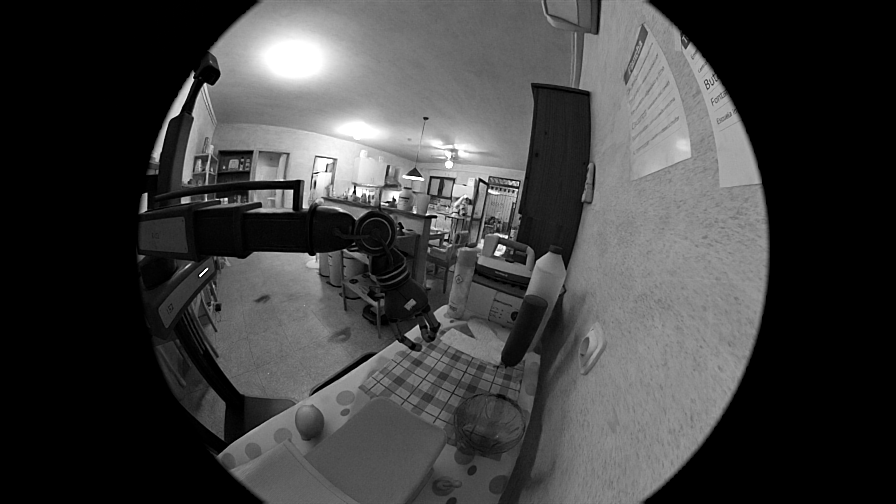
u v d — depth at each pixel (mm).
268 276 1667
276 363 737
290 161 2642
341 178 4068
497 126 2350
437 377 338
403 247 1709
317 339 1161
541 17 342
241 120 1073
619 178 282
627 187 241
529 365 399
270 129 1866
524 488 96
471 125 2512
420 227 1580
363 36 606
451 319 571
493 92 1465
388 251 252
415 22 543
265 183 158
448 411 257
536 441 207
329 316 1490
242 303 1015
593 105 459
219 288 919
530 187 741
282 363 770
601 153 419
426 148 4324
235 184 124
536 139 682
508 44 703
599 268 343
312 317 1381
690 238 71
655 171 136
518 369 383
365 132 3196
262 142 1845
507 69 1022
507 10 365
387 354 374
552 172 682
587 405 153
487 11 408
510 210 11593
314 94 1343
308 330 1208
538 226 753
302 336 1113
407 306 288
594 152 508
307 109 1704
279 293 1479
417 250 1618
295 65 610
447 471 133
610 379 140
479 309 628
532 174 726
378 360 349
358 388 260
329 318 1464
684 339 51
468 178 5442
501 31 580
